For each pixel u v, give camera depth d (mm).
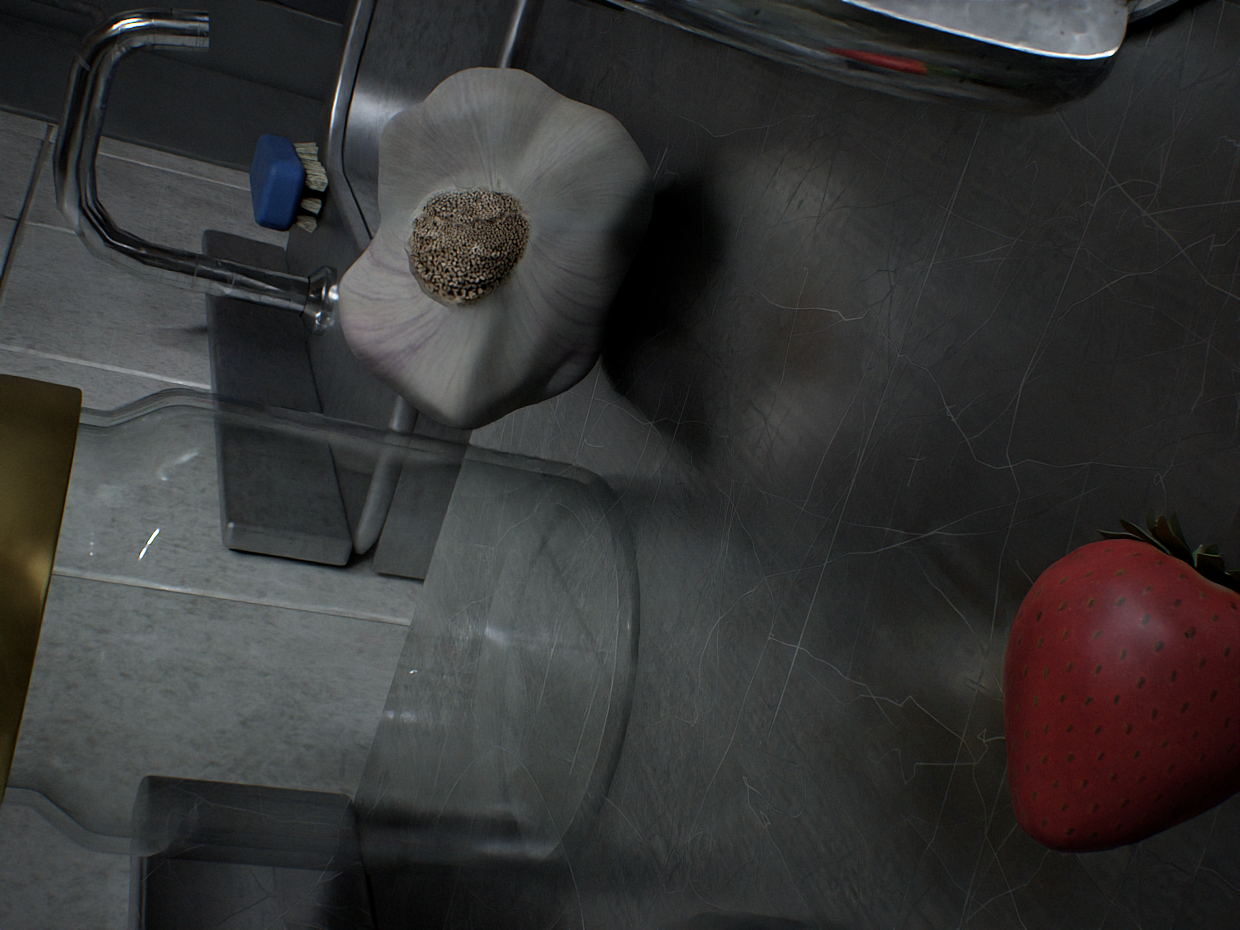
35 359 681
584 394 311
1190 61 157
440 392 281
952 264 192
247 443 634
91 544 544
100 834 404
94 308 764
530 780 298
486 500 362
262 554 580
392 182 287
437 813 350
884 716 187
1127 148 164
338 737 482
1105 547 126
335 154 850
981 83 124
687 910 226
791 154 242
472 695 343
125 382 690
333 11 2073
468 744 339
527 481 335
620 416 290
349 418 637
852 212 219
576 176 275
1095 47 127
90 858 394
